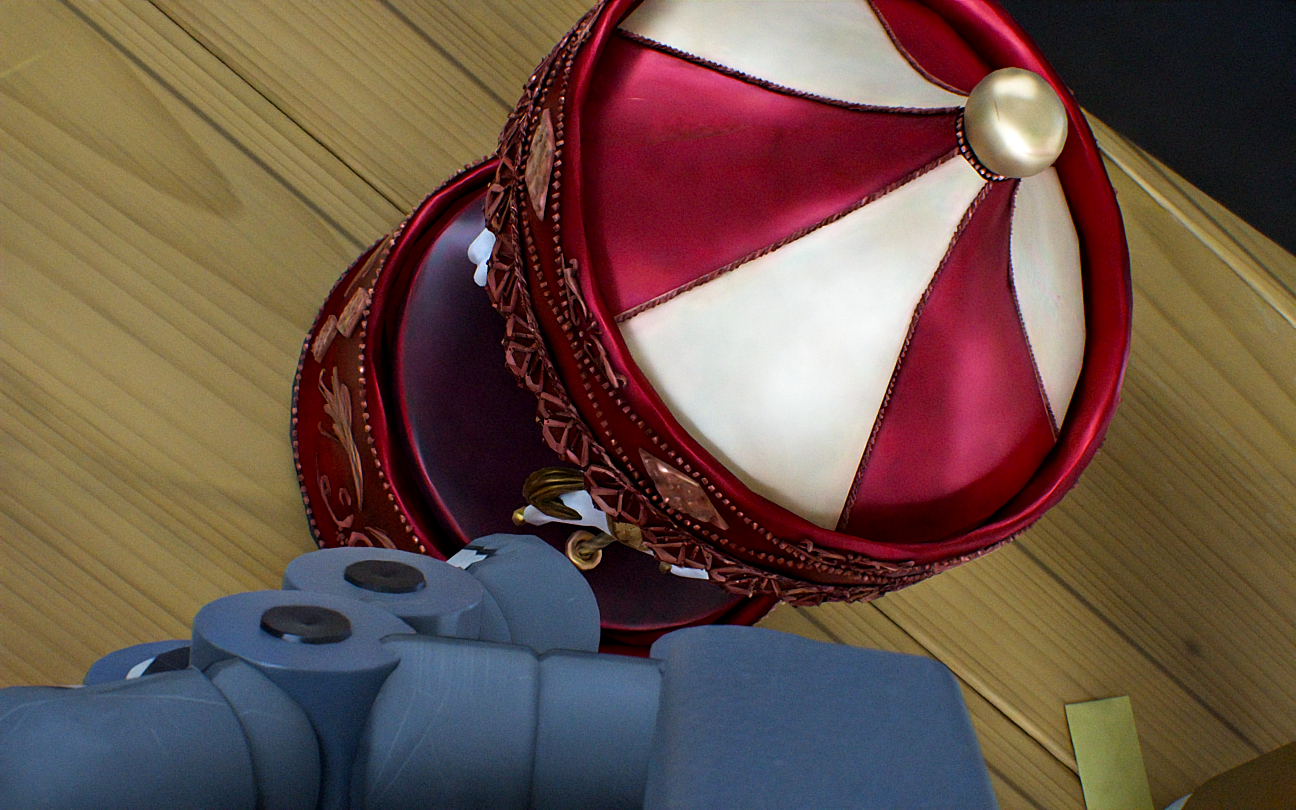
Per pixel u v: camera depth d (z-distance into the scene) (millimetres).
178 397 429
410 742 162
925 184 326
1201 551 534
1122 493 528
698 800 91
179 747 151
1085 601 514
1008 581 506
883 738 100
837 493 342
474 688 164
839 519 343
